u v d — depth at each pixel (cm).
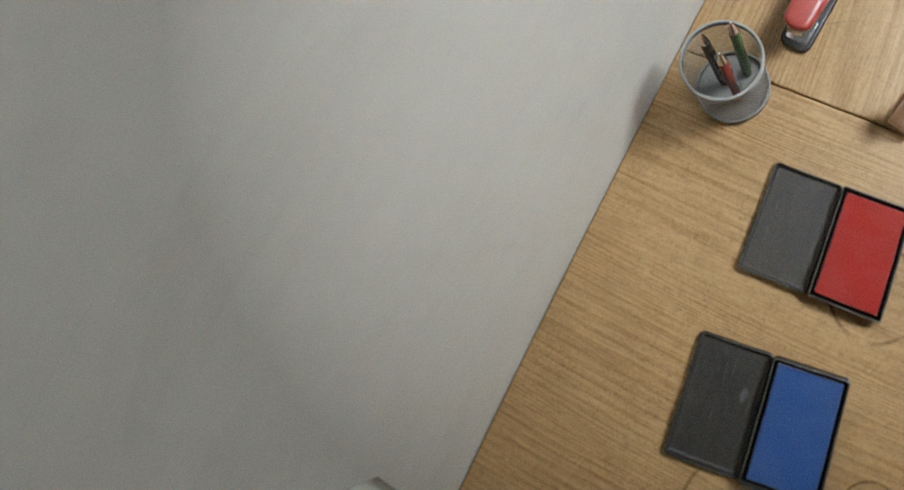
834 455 44.9
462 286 36.4
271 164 20.3
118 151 14.4
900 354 48.1
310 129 21.7
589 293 51.5
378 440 31.8
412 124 27.5
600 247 53.2
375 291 28.3
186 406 18.2
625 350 49.2
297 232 22.4
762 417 46.1
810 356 48.4
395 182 27.5
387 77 24.9
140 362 16.0
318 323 24.8
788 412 45.4
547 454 45.7
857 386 47.1
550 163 42.9
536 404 47.5
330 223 24.1
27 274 11.6
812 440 44.4
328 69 21.7
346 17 21.8
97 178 13.9
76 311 13.4
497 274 40.5
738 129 57.6
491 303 40.9
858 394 46.9
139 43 14.4
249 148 19.2
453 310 36.2
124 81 14.2
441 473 40.9
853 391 47.0
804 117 57.8
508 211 39.2
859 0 63.1
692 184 55.4
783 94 58.9
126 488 15.1
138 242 15.6
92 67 13.2
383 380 30.9
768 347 48.9
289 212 21.7
